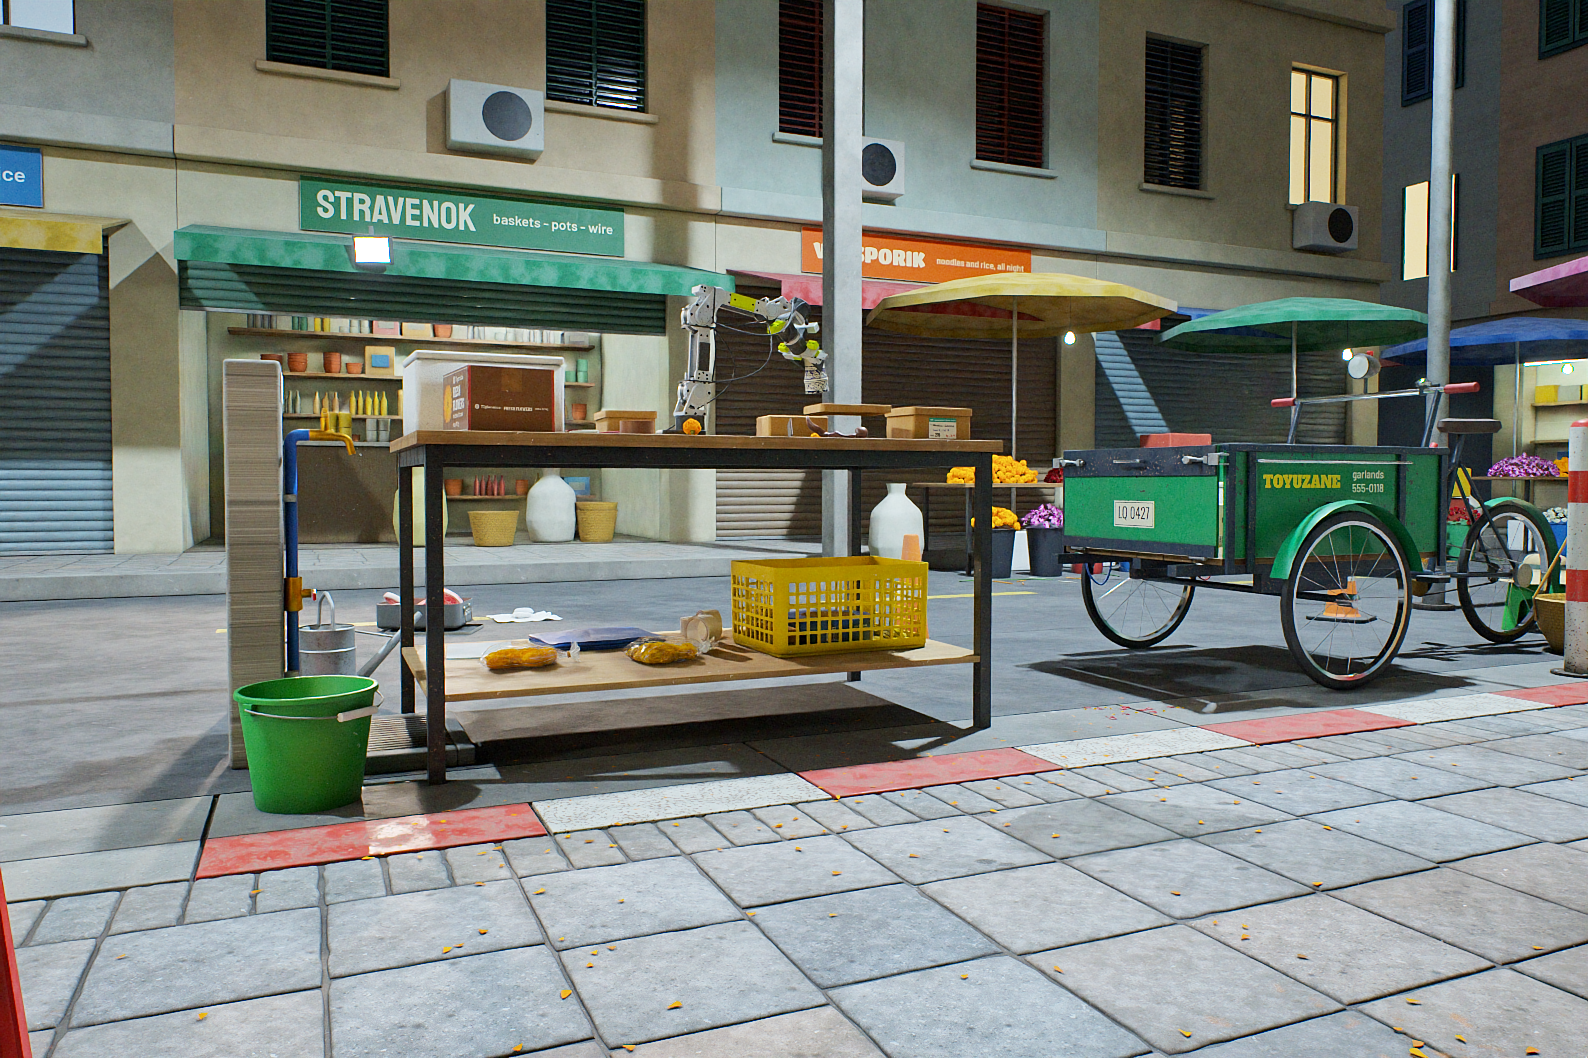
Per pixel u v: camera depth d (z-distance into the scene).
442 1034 1.335
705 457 2.653
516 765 2.593
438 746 2.423
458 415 2.543
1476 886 1.827
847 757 2.671
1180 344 11.065
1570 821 2.182
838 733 2.927
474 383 2.464
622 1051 1.295
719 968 1.517
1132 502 3.800
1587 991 1.450
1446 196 5.710
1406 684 3.645
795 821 2.175
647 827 2.138
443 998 1.428
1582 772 2.552
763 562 3.261
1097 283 7.929
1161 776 2.512
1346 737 2.899
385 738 2.693
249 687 2.317
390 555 8.106
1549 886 1.829
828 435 3.186
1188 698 3.405
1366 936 1.626
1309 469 3.573
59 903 1.754
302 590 2.645
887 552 8.015
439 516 2.409
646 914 1.707
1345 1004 1.423
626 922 1.675
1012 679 3.734
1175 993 1.444
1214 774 2.528
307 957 1.551
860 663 2.851
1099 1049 1.300
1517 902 1.758
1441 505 3.814
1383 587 7.035
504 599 6.275
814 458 2.768
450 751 2.579
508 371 2.499
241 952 1.567
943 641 4.627
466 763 2.594
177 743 2.811
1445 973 1.503
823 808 2.263
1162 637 4.467
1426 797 2.351
